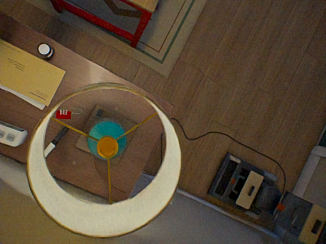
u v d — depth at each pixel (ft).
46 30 4.825
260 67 5.667
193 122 5.432
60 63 2.418
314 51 5.902
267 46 5.678
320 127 6.013
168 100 5.313
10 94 2.349
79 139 2.408
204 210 4.686
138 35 4.243
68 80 2.437
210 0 5.393
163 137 5.325
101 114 2.416
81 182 2.497
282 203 4.344
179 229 2.919
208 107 5.481
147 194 1.744
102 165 2.528
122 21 5.060
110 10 5.009
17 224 1.522
